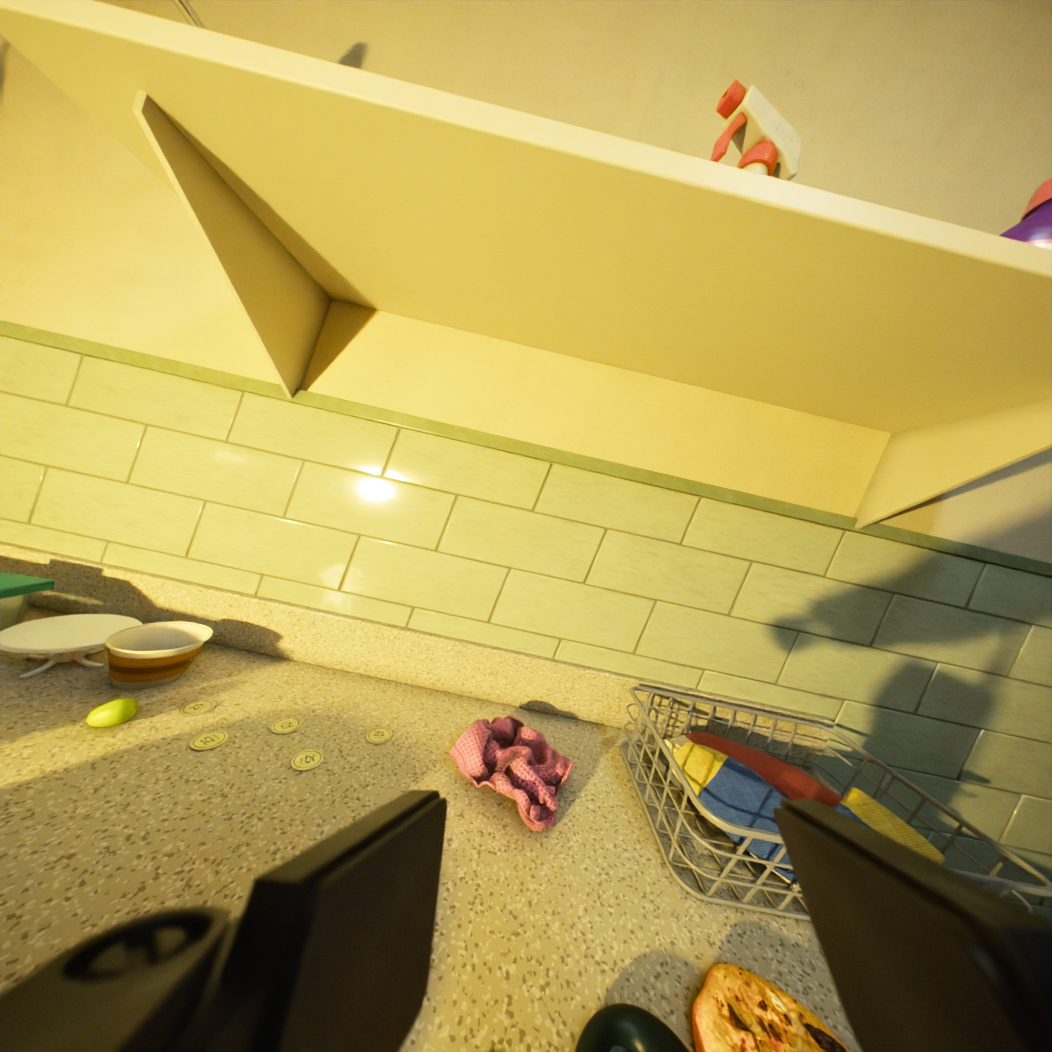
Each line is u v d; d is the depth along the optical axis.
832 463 0.451
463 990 0.178
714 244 0.235
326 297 0.418
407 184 0.242
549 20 0.413
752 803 0.311
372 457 0.437
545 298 0.333
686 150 0.424
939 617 0.462
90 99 0.232
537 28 0.413
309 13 0.408
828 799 0.343
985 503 0.458
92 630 0.348
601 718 0.449
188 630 0.383
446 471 0.439
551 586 0.451
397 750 0.329
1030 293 0.219
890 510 0.413
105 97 0.228
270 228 0.321
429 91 0.193
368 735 0.338
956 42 0.421
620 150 0.197
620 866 0.264
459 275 0.328
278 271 0.347
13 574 0.359
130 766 0.256
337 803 0.263
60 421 0.428
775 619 0.458
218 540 0.440
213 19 0.407
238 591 0.445
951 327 0.259
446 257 0.307
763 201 0.201
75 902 0.178
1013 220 0.436
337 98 0.196
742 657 0.461
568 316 0.354
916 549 0.456
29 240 0.418
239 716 0.327
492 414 0.440
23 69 0.407
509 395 0.439
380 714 0.374
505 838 0.265
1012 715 0.472
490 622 0.453
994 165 0.431
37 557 0.424
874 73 0.422
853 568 0.456
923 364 0.306
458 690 0.444
